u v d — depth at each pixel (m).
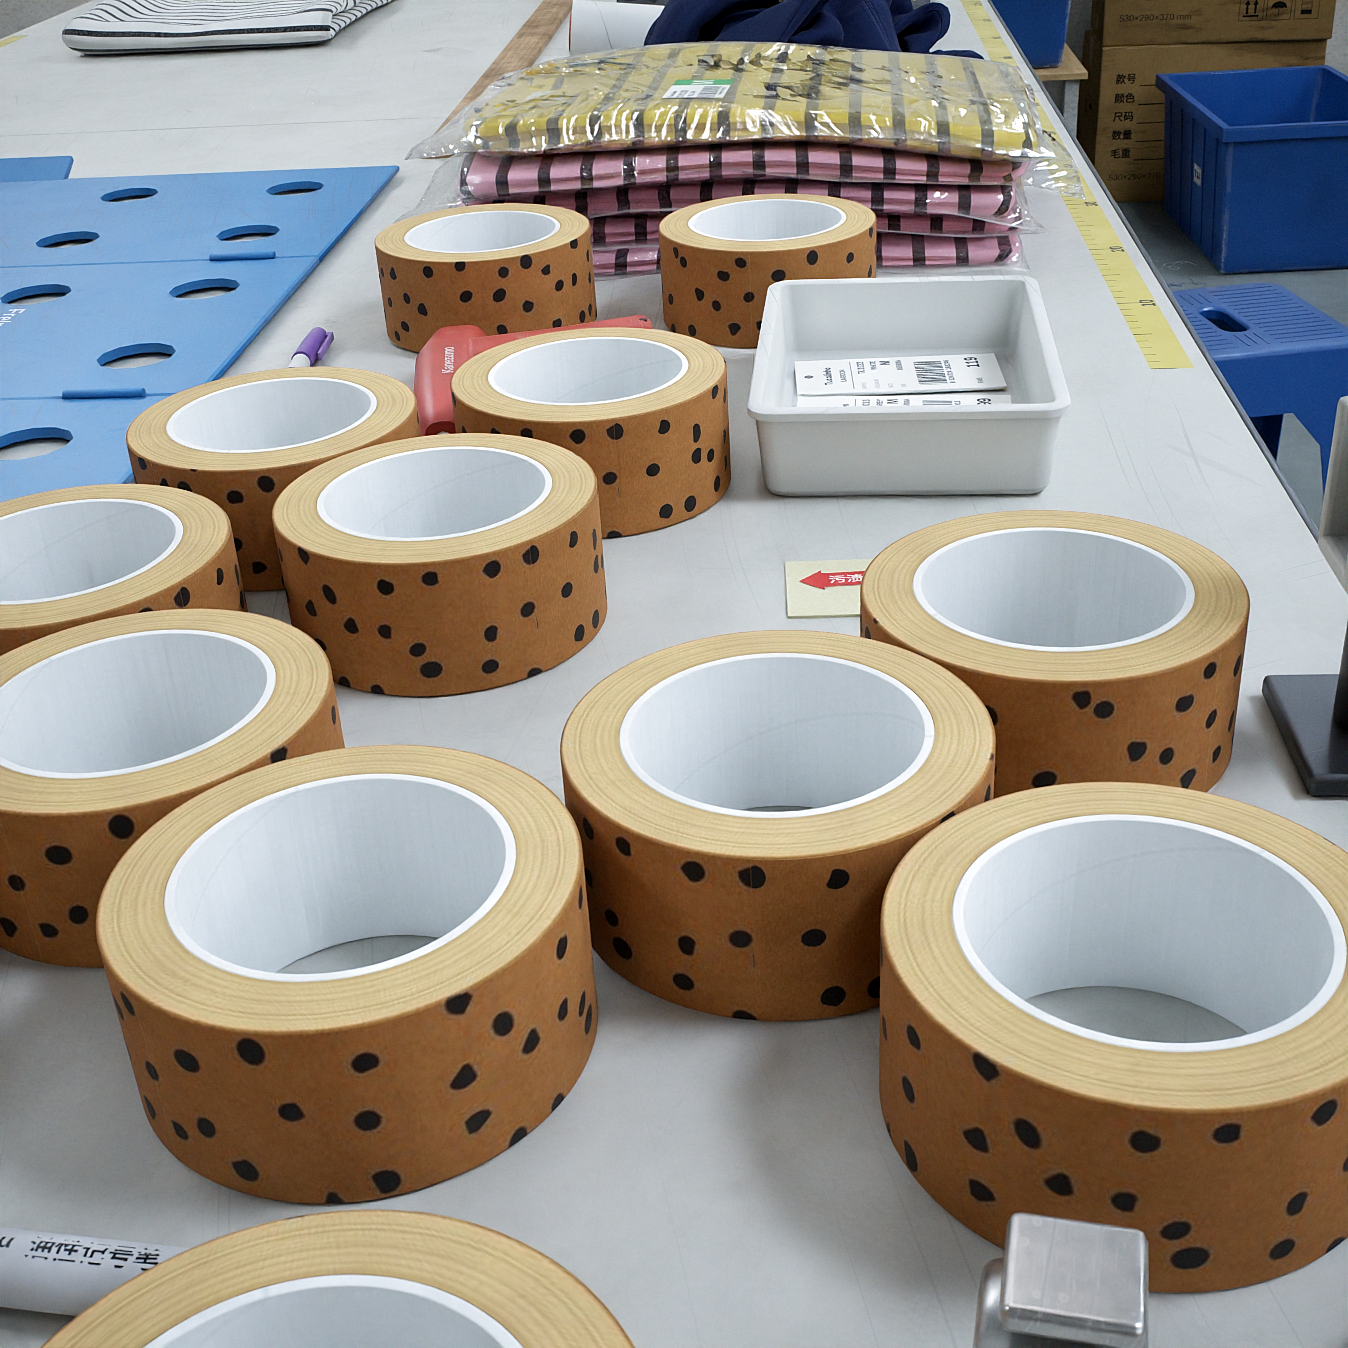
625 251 0.976
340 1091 0.357
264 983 0.362
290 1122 0.361
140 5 1.856
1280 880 0.379
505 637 0.561
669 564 0.644
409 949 0.450
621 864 0.413
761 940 0.404
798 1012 0.414
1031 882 0.401
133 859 0.406
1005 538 0.536
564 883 0.388
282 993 0.359
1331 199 3.591
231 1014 0.354
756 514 0.679
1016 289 0.801
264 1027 0.350
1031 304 0.765
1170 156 4.010
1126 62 4.084
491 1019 0.365
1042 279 0.927
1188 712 0.468
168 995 0.361
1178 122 3.912
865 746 0.476
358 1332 0.293
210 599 0.553
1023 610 0.550
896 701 0.457
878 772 0.476
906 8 1.342
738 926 0.403
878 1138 0.382
